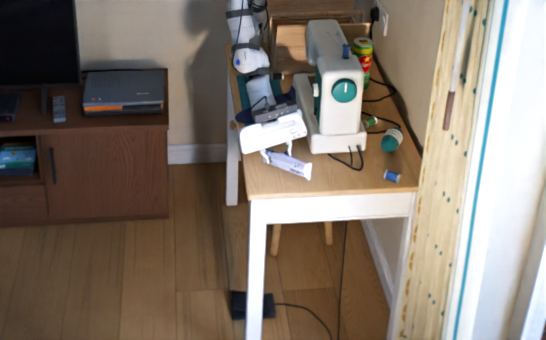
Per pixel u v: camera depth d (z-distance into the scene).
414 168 2.353
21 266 2.945
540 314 2.188
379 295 2.889
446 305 2.073
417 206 2.226
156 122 2.933
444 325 2.103
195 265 2.983
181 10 3.200
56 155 2.938
